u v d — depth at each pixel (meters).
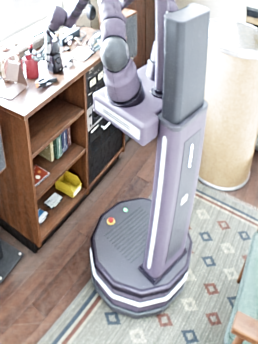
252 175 2.195
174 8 1.394
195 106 1.212
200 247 1.891
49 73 2.014
